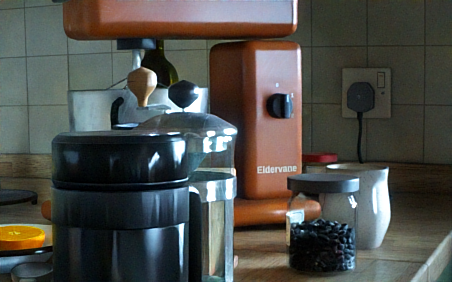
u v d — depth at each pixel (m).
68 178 0.553
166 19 1.131
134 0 1.112
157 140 0.542
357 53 1.529
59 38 1.800
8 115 1.893
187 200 0.572
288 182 0.915
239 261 0.993
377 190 1.028
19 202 1.423
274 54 1.190
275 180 1.224
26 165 1.887
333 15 1.535
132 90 0.811
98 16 1.102
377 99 1.520
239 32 1.176
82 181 0.546
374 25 1.505
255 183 1.216
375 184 1.026
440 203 1.395
